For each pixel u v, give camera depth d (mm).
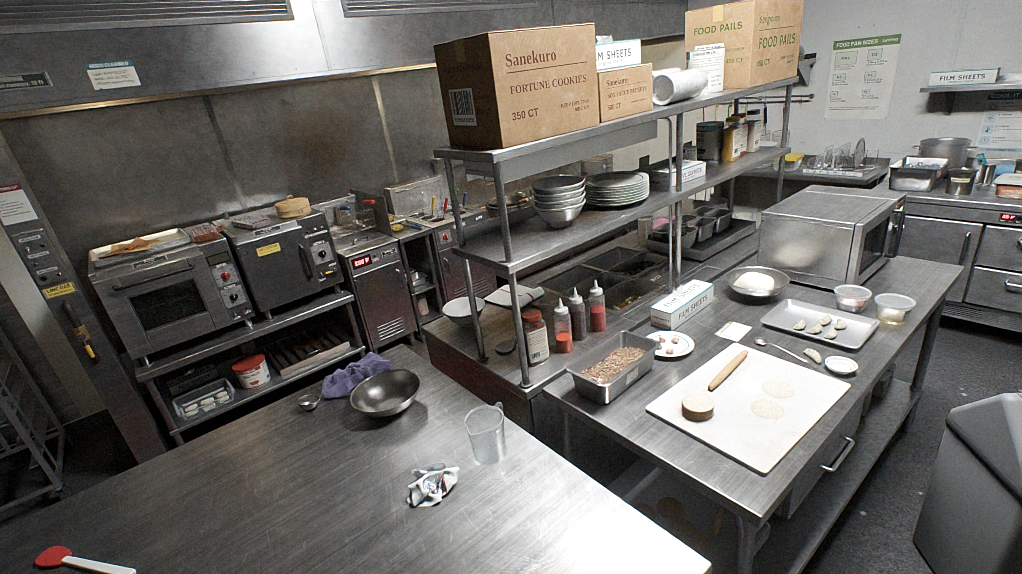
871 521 2064
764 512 1150
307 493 1437
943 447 1743
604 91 1637
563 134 1521
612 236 4866
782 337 1796
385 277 3553
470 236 1783
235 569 1232
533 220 1902
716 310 2035
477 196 4748
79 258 3061
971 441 1603
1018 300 2808
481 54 1333
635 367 1614
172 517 1417
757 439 1342
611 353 1747
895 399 2337
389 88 4034
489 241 1734
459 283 3987
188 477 1563
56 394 3153
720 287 2219
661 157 5172
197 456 1653
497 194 1437
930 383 2785
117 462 3038
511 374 1795
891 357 1617
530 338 1767
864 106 3669
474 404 1725
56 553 1332
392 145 4169
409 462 1502
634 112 1767
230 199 3504
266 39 2350
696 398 1472
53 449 3209
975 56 3135
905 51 3386
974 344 3056
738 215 4380
